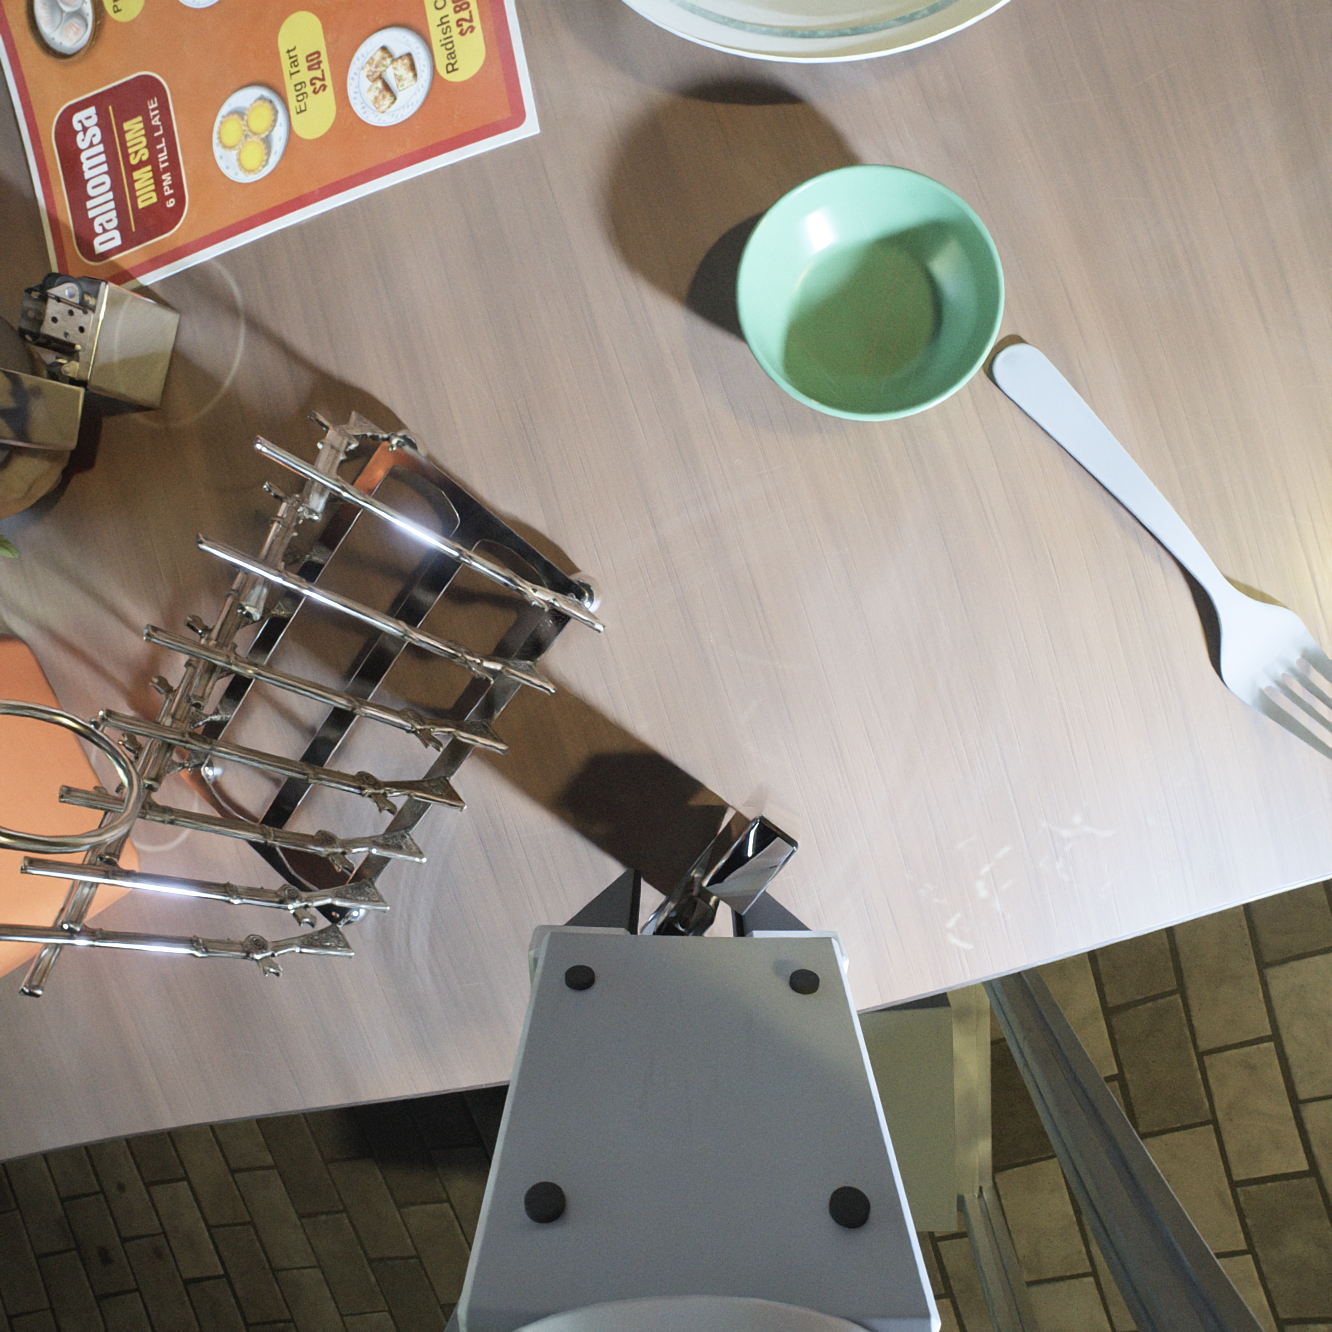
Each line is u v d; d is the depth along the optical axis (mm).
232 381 264
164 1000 295
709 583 241
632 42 230
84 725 148
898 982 242
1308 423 206
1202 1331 306
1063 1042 523
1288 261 203
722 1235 100
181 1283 1274
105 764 289
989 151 215
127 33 259
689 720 246
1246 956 913
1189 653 218
